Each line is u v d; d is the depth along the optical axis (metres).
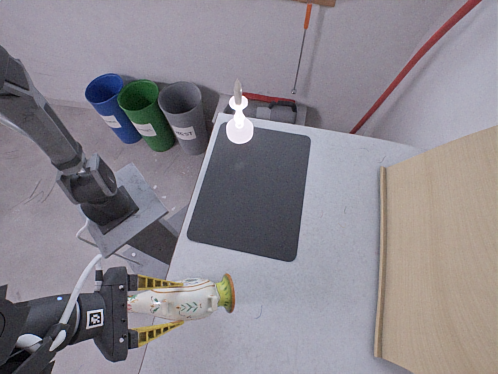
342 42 1.025
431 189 0.539
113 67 1.419
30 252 1.394
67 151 0.411
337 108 1.367
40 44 1.370
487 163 0.463
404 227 0.570
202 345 0.526
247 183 0.679
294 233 0.622
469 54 0.689
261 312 0.553
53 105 1.856
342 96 1.286
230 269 0.591
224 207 0.652
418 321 0.464
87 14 1.133
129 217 0.609
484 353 0.403
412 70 0.960
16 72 0.303
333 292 0.567
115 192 0.525
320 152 0.718
